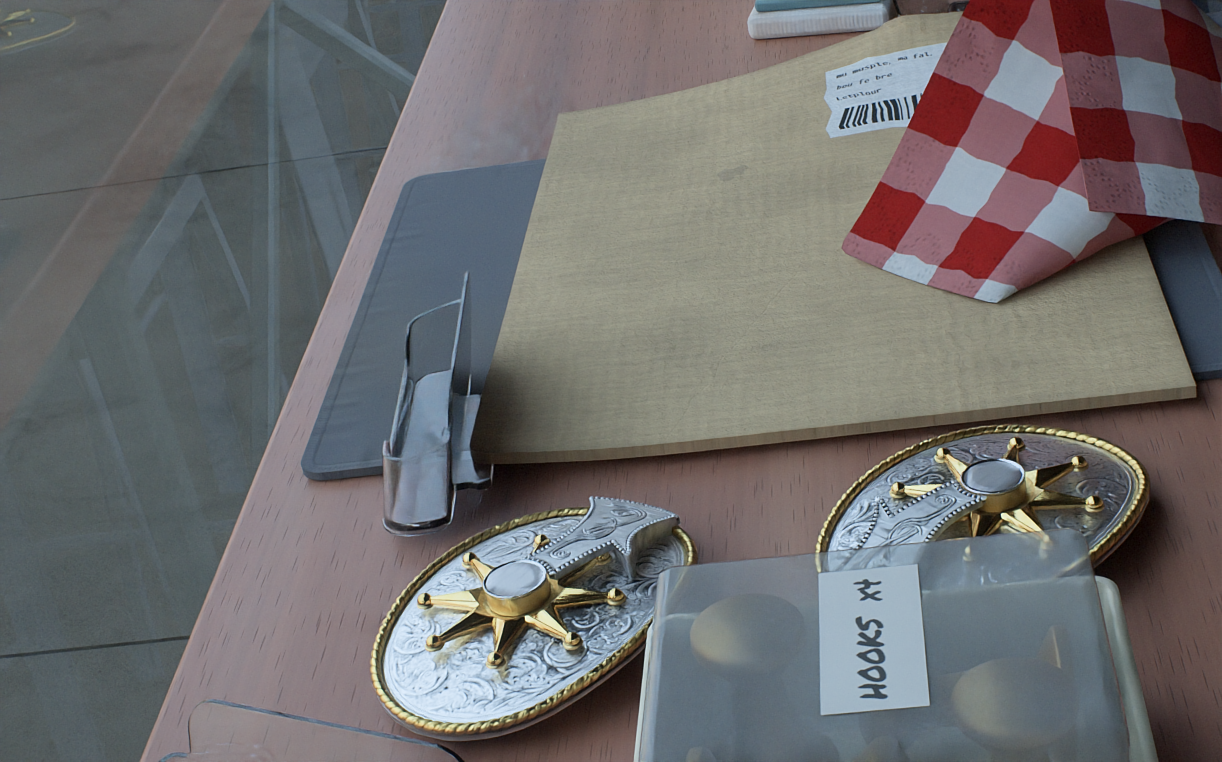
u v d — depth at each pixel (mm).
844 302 674
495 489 623
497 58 963
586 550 547
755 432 611
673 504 598
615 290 710
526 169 830
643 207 767
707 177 781
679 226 747
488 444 625
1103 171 664
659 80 902
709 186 774
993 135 686
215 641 576
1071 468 552
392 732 526
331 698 543
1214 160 679
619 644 522
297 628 575
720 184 774
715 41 934
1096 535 529
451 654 531
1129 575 532
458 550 572
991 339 636
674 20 968
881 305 668
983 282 659
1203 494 558
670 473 614
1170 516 552
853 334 654
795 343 655
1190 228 688
